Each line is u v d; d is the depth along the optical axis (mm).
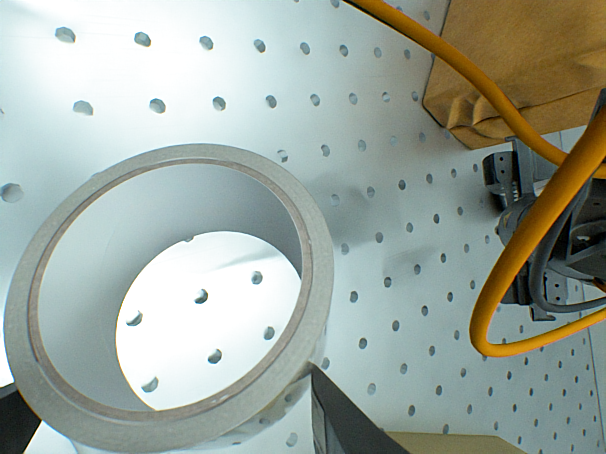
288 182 123
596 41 324
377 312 414
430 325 461
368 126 419
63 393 93
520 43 385
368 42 425
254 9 346
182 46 308
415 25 126
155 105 305
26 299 106
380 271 419
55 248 114
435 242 474
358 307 399
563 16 357
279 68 358
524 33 387
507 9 418
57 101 258
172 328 293
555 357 635
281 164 355
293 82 367
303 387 120
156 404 284
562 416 640
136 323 285
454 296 490
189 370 299
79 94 265
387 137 435
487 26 430
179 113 304
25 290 107
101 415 90
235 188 137
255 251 335
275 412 108
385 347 418
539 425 596
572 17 349
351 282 395
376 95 428
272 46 355
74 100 264
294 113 365
